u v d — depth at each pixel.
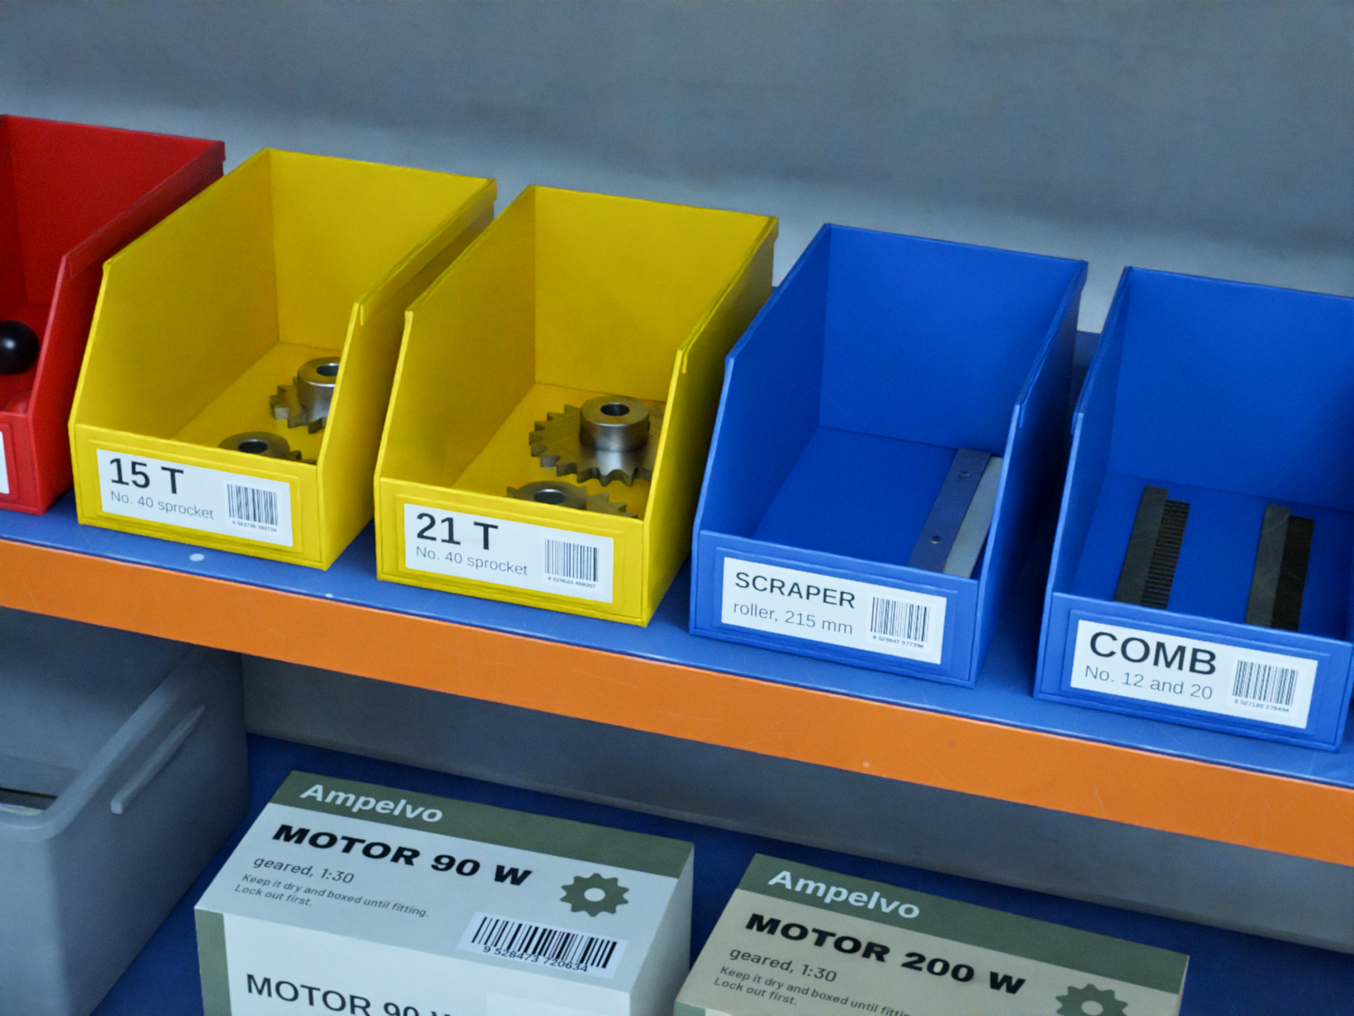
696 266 1.309
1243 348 1.238
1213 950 1.620
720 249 1.300
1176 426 1.269
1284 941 1.631
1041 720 1.084
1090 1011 1.349
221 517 1.186
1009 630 1.153
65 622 1.705
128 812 1.529
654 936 1.399
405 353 1.158
